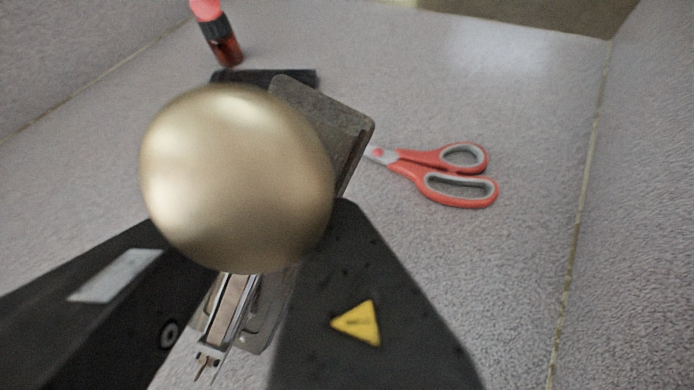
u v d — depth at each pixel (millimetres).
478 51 365
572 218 230
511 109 303
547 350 183
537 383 175
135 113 366
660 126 179
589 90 307
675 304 117
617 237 172
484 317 197
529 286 205
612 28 1848
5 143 359
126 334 59
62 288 61
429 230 237
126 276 63
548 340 186
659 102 191
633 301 139
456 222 238
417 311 53
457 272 216
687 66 179
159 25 464
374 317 52
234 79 344
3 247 271
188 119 58
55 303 57
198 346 143
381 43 397
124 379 58
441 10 2189
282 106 60
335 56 391
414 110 317
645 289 135
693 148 144
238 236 64
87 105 386
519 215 236
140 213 277
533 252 218
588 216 217
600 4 2014
